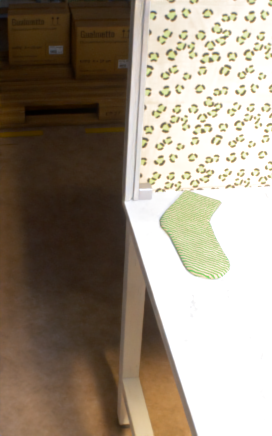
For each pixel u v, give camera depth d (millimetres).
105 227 2610
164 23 1200
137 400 1607
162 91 1283
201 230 1293
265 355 1028
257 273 1203
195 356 1020
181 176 1408
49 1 4888
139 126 1285
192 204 1372
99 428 1790
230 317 1100
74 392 1896
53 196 2778
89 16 3493
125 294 1514
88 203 2748
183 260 1216
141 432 1524
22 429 1767
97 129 3325
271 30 1248
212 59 1262
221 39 1240
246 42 1254
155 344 2084
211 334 1063
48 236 2538
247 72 1293
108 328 2133
